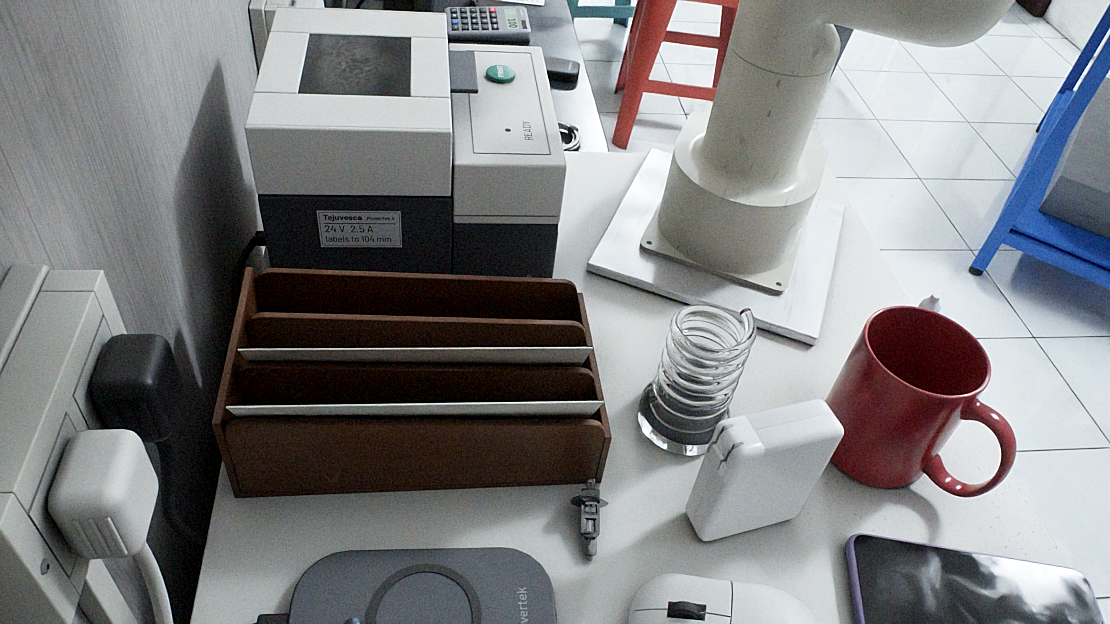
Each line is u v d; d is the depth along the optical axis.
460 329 0.547
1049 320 1.881
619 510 0.532
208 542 0.488
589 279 0.688
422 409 0.469
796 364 0.641
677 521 0.530
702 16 2.850
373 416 0.482
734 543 0.523
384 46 0.692
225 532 0.493
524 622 0.462
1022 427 1.639
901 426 0.519
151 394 0.322
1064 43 2.994
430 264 0.637
